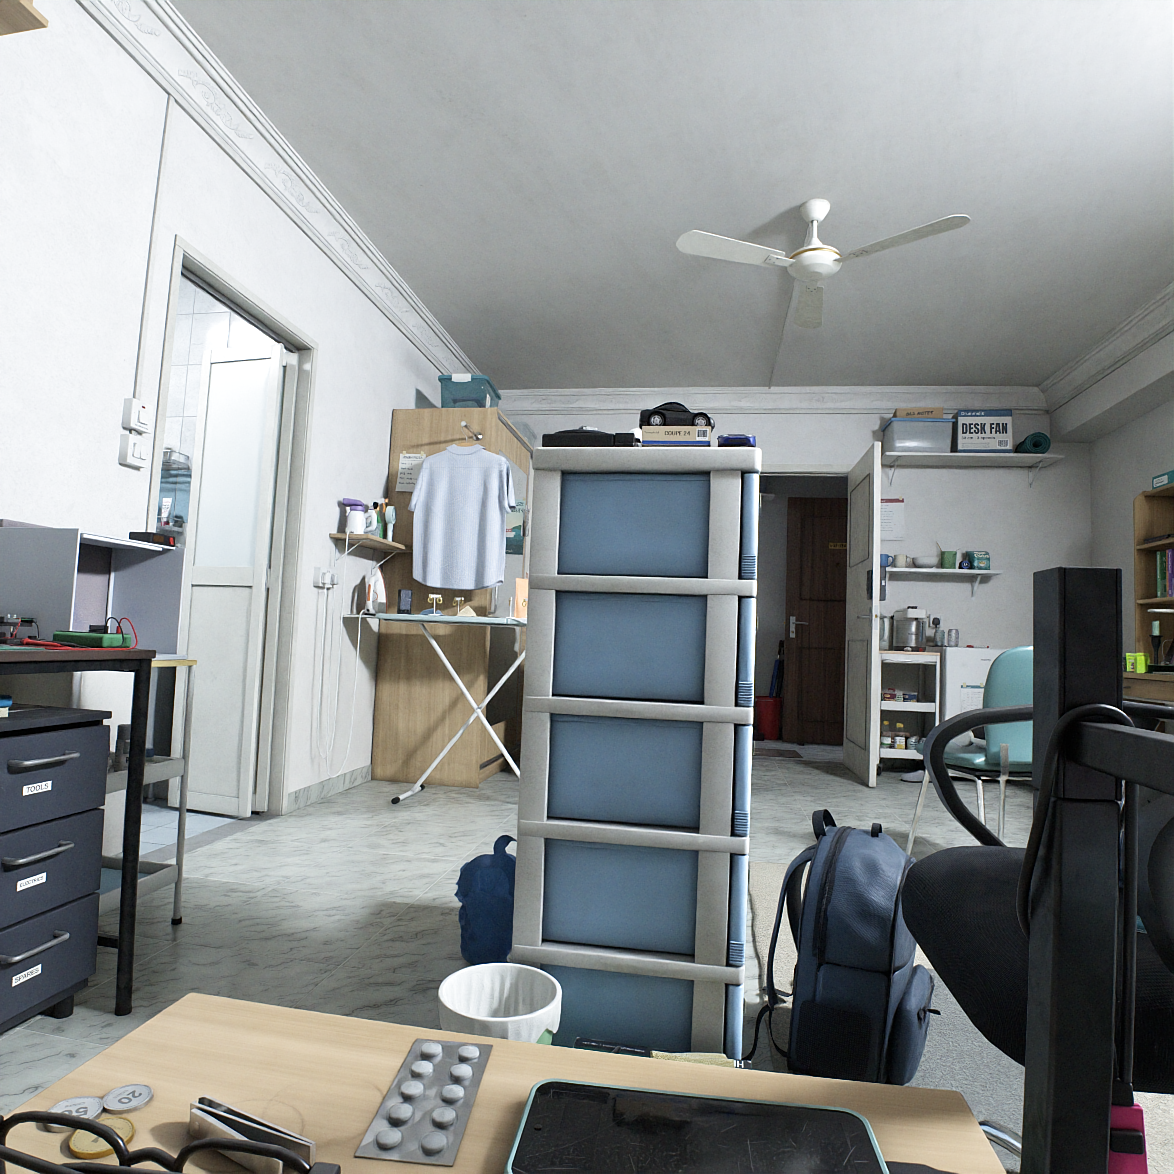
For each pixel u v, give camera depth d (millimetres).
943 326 4111
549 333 4477
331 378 3404
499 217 3231
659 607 1296
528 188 3008
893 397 5165
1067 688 374
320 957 1764
